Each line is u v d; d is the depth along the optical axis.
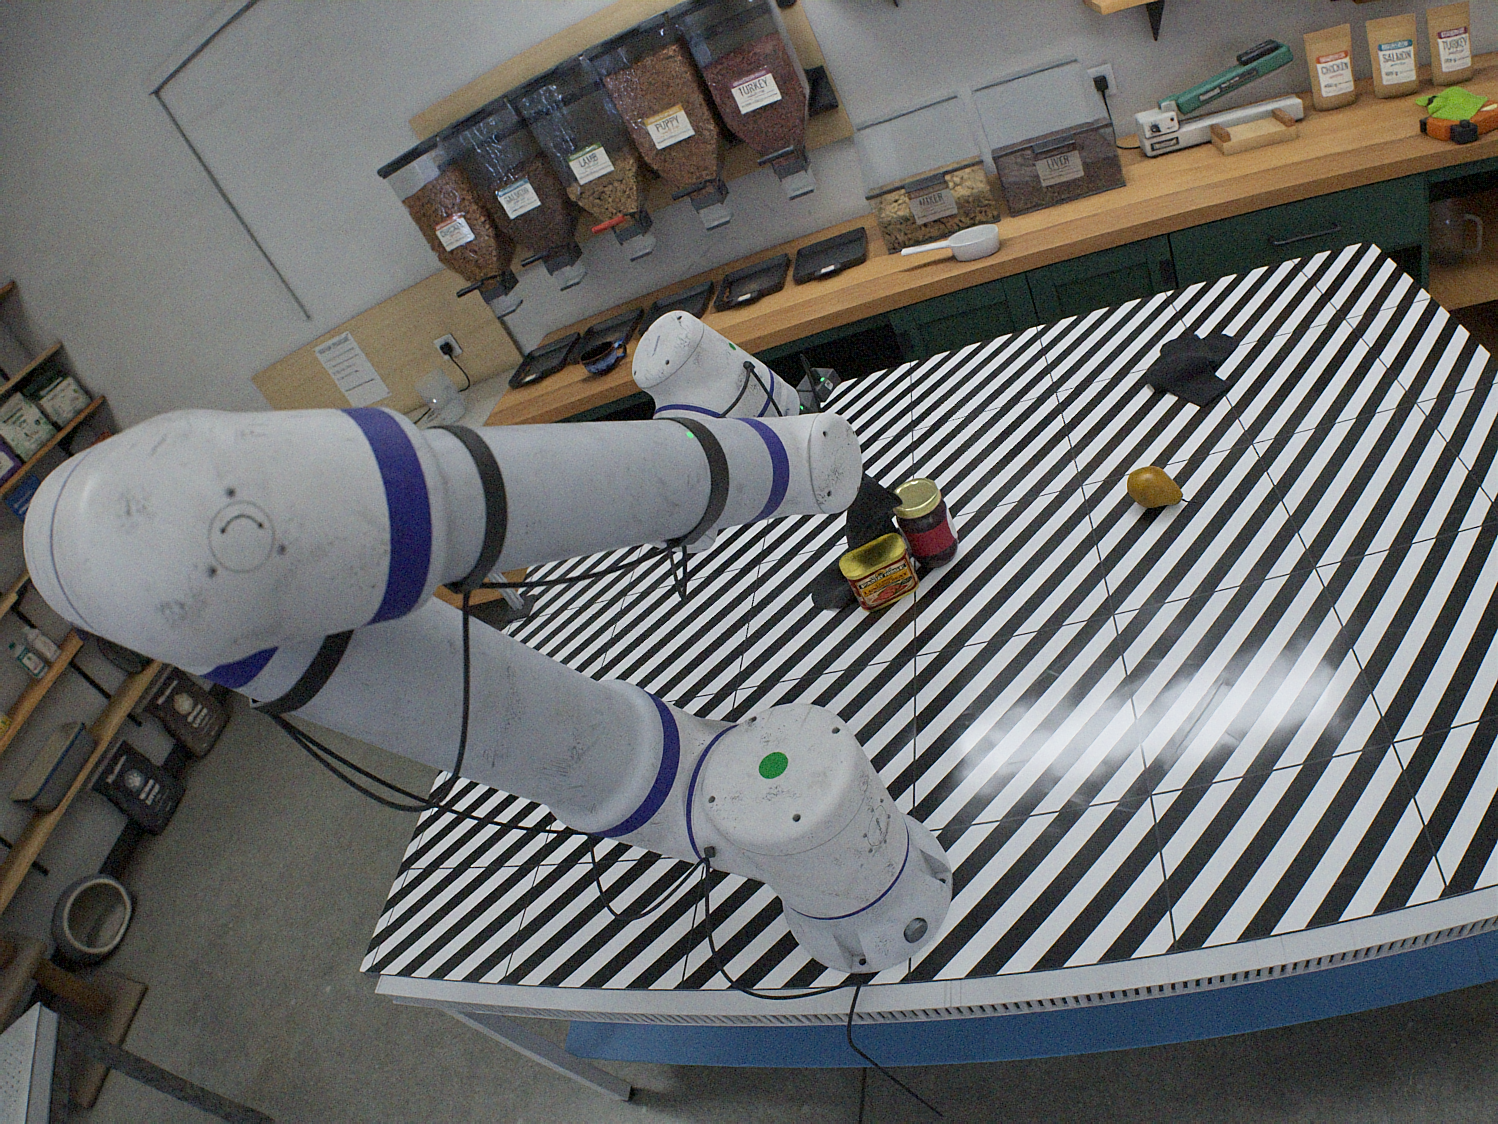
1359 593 0.923
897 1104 1.378
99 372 3.098
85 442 3.309
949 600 1.229
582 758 0.718
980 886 0.881
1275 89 1.901
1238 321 1.424
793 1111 1.440
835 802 0.716
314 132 2.322
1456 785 0.704
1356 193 1.520
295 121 2.298
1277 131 1.683
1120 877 0.818
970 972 0.811
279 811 2.873
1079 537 1.209
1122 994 0.748
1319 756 0.806
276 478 0.367
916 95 2.097
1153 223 1.655
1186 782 0.862
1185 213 1.626
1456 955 0.959
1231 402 1.276
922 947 0.851
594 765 0.730
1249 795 0.815
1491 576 0.842
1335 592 0.941
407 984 1.086
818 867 0.742
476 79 2.164
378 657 0.554
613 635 1.505
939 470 1.469
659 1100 1.553
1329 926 0.679
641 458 0.602
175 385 3.100
